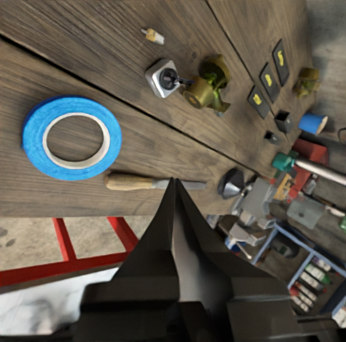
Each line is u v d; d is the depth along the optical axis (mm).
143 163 360
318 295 1978
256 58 437
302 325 88
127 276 55
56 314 359
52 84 215
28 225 1141
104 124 258
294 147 1508
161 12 256
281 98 618
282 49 480
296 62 571
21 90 200
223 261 78
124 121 295
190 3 277
